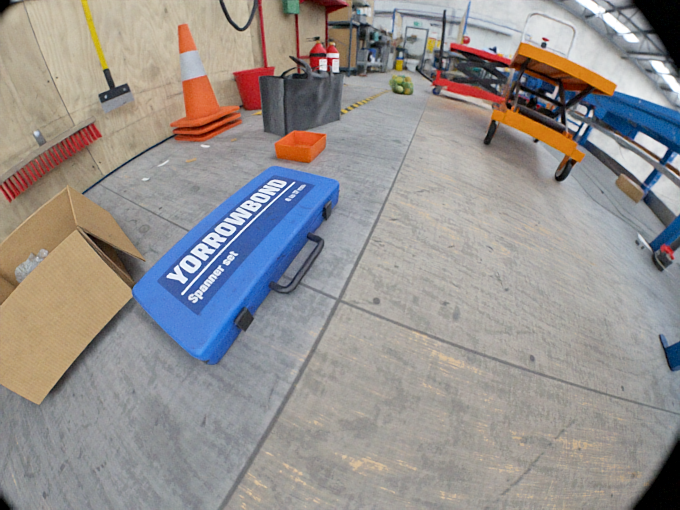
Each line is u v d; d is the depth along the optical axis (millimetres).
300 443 200
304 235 376
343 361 267
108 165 669
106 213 409
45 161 411
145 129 762
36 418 140
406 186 538
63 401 176
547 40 652
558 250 394
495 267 363
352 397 236
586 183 759
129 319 290
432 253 387
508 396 212
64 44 272
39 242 286
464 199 512
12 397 140
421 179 567
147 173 649
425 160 656
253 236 337
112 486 124
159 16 504
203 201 500
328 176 562
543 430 168
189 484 153
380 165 612
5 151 259
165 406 212
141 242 410
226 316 249
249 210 381
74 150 468
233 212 378
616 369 184
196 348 220
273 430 209
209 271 292
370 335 290
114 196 563
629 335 216
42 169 382
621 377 171
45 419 146
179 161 686
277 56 1274
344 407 228
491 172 645
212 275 288
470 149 782
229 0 713
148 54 579
